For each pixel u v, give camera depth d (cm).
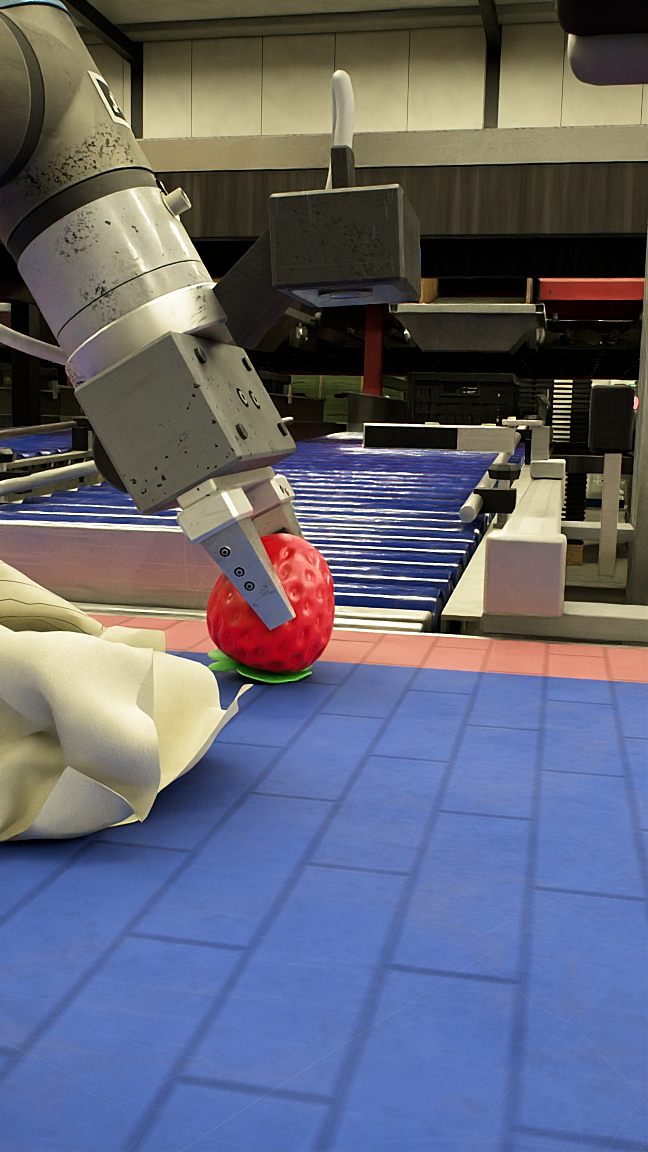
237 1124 15.7
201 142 202.1
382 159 195.8
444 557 75.3
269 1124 15.7
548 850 26.1
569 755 33.7
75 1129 15.5
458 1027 18.4
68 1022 18.2
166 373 37.3
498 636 85.2
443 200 194.8
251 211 202.1
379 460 169.4
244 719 36.9
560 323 594.7
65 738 24.9
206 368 38.8
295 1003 19.0
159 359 37.3
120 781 25.6
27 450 175.4
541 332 336.9
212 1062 17.2
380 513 100.8
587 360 437.5
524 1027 18.4
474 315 311.9
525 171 191.3
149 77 1492.1
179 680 30.5
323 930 21.8
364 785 30.5
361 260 37.3
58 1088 16.4
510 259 246.2
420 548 81.2
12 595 33.2
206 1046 17.6
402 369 563.2
